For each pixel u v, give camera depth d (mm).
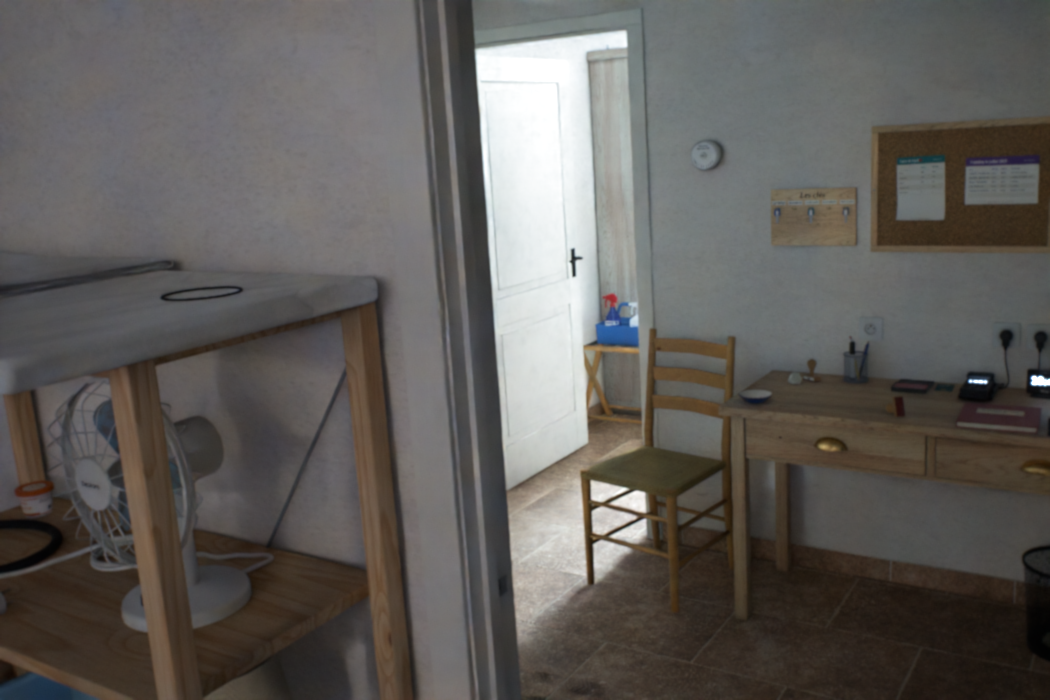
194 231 1517
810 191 3480
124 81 1531
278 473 1530
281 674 1408
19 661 1267
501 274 4641
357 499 1448
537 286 4921
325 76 1314
